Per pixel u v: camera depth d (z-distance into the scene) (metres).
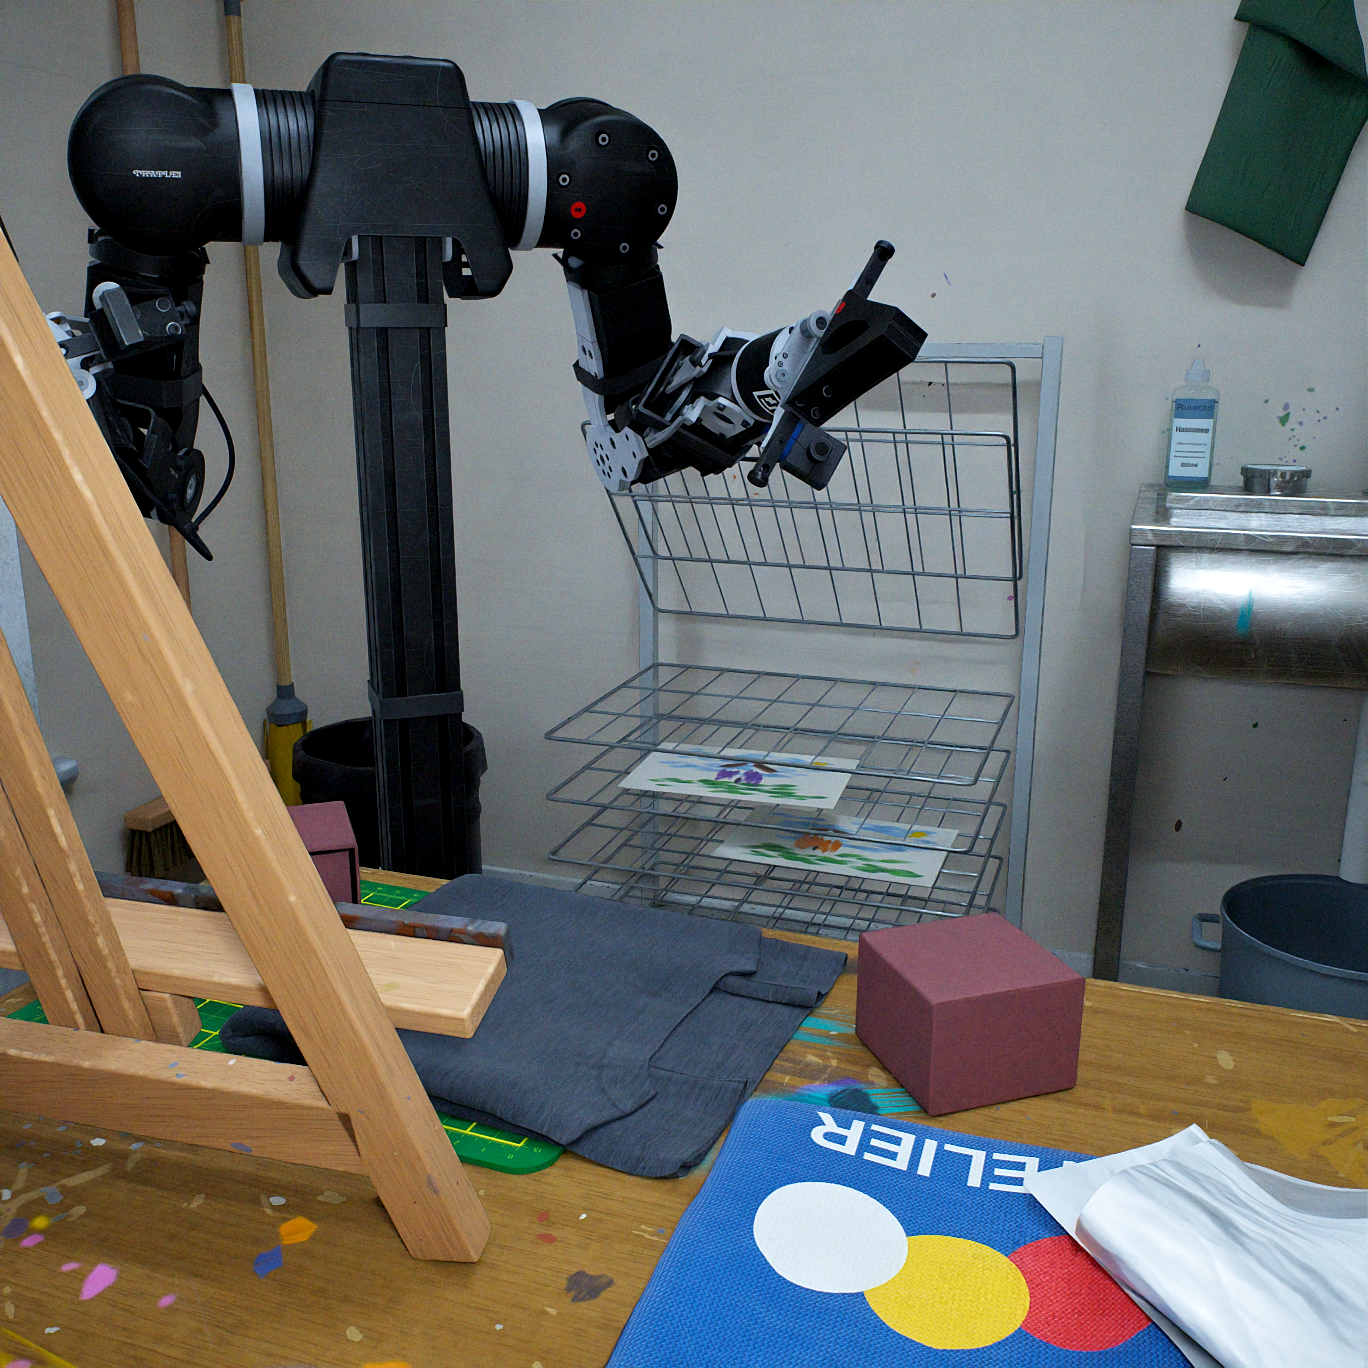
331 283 0.907
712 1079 0.592
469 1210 0.480
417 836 1.051
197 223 0.887
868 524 2.065
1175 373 1.869
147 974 0.487
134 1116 0.490
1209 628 1.520
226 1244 0.501
